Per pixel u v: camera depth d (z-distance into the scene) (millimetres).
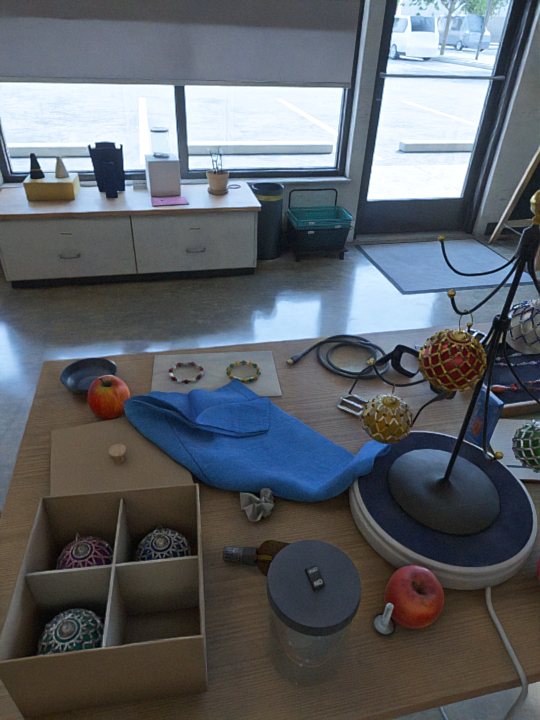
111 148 2725
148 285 2938
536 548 662
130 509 597
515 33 3168
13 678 438
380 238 3723
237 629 560
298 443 797
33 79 2711
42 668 435
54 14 2583
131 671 461
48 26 2605
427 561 593
